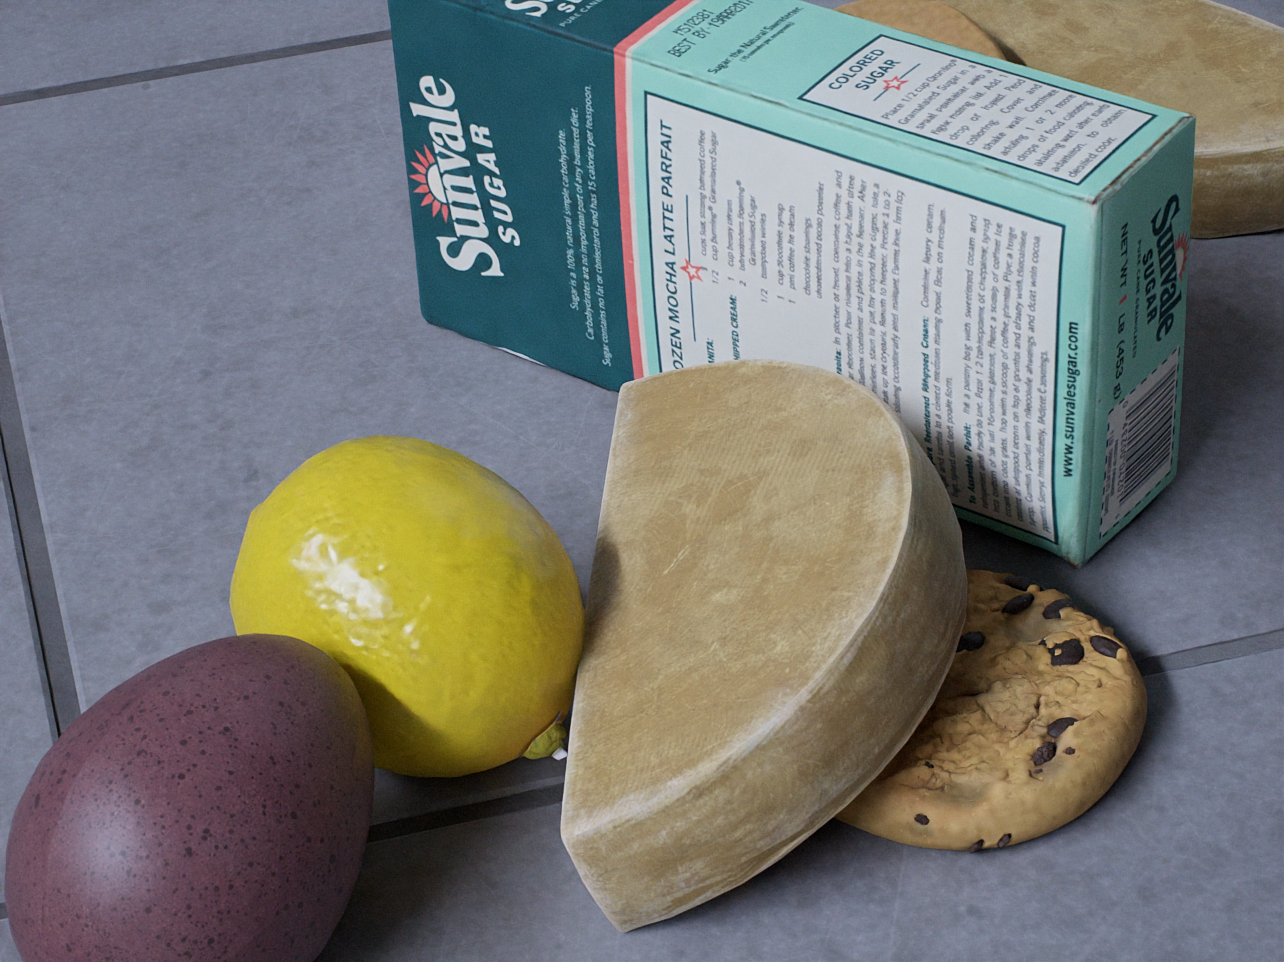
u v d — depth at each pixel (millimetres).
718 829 581
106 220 797
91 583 685
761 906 600
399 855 615
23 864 558
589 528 692
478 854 614
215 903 549
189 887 547
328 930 571
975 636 636
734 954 591
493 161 711
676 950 592
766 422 651
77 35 870
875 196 646
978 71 654
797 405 651
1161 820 613
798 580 606
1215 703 639
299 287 770
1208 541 679
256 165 814
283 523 606
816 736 583
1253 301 748
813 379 656
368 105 835
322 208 797
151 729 558
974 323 646
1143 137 631
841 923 596
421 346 748
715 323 692
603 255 703
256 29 869
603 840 581
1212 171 755
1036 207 624
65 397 739
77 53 862
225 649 577
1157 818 614
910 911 597
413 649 594
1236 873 601
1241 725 634
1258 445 705
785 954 590
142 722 559
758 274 676
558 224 708
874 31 670
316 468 612
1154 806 617
